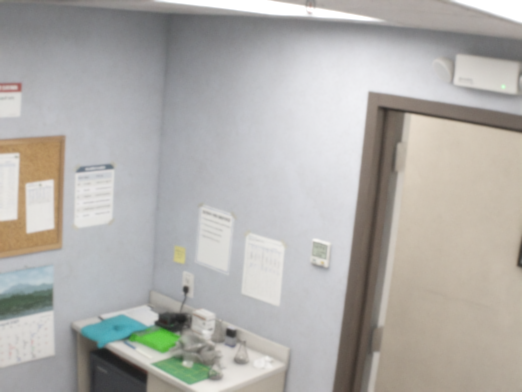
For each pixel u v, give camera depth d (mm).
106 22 3152
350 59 2774
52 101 3029
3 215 2940
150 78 3411
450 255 4076
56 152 3087
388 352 4412
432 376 4213
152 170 3537
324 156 2901
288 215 3051
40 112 2994
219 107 3254
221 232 3318
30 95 2939
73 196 3213
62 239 3210
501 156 3810
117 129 3327
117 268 3488
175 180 3490
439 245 4118
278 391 3106
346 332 2893
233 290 3304
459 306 4061
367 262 2863
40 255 3134
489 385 3960
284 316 3118
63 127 3100
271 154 3081
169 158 3504
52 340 3255
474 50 2426
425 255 4185
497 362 3918
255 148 3137
